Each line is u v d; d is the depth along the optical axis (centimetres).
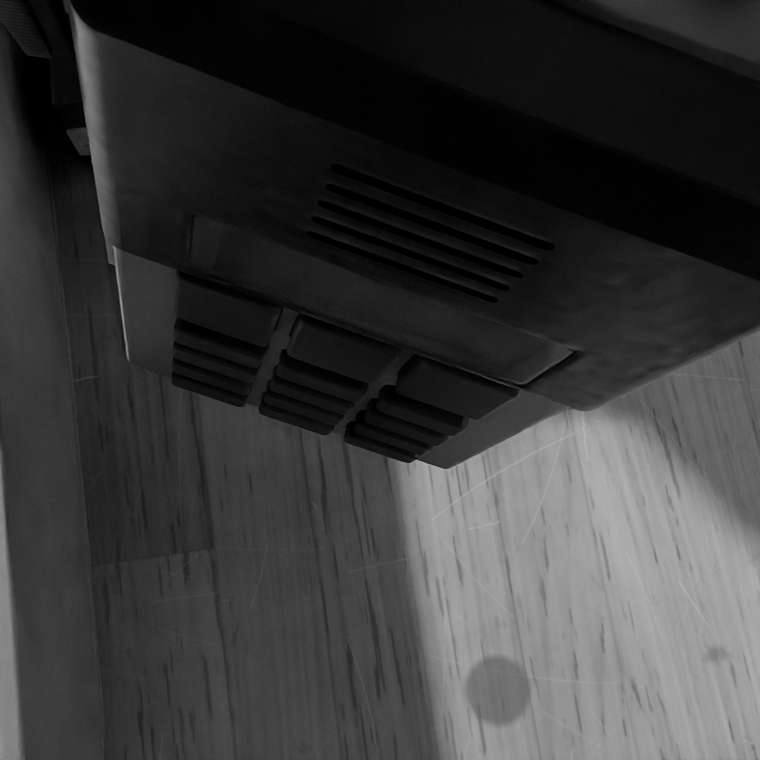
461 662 22.4
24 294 20.0
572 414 23.8
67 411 22.2
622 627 22.8
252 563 22.7
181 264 10.7
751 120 6.6
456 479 23.3
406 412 13.9
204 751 21.7
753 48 6.3
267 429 23.4
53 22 7.6
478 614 22.7
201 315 12.4
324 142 7.3
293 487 23.1
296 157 7.7
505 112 6.9
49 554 19.0
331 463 23.3
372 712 22.1
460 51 6.6
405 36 6.6
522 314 9.3
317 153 7.5
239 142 7.7
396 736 22.0
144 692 21.9
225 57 6.9
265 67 6.9
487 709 22.2
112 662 22.0
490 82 6.7
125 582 22.4
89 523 22.7
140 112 7.7
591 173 7.1
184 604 22.4
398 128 7.0
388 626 22.5
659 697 22.5
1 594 16.4
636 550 23.2
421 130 7.0
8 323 18.5
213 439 23.3
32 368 19.7
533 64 6.5
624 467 23.6
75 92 21.3
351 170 7.8
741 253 7.4
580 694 22.4
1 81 20.9
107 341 23.7
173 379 16.1
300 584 22.6
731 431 23.9
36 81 24.4
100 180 9.3
